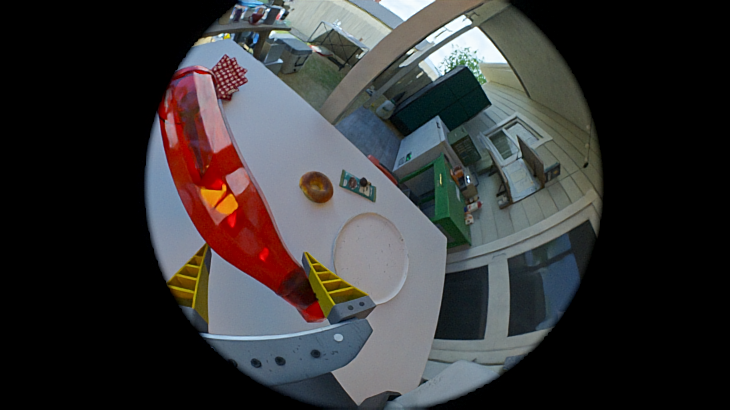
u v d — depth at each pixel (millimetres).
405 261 550
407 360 320
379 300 399
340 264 382
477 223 1326
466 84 1888
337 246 401
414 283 545
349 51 2670
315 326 252
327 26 2189
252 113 360
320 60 2238
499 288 723
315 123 542
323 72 2106
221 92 238
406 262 548
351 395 137
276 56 979
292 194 383
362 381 193
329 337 57
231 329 116
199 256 54
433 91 2164
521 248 775
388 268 485
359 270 411
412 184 2142
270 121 404
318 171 472
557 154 772
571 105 471
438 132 1807
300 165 434
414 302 497
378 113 2630
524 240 791
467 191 1493
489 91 2644
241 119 326
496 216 1176
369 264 444
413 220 716
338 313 82
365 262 438
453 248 1358
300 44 1284
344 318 81
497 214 1179
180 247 115
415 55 2356
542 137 1027
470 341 551
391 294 438
